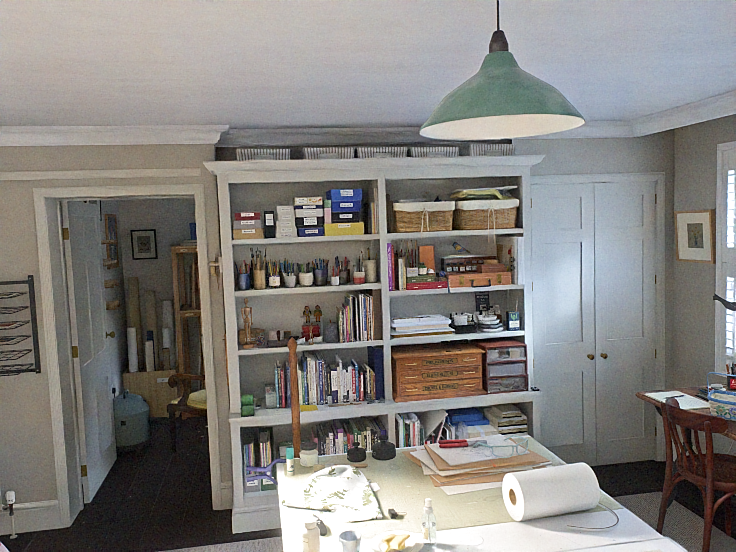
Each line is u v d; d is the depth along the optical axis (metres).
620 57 2.567
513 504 1.811
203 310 3.991
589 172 4.386
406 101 3.317
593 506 1.821
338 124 3.988
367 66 2.553
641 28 2.179
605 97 3.421
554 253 4.400
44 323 3.824
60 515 3.926
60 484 3.916
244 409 3.756
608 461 4.583
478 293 4.359
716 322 4.086
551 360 4.445
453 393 3.998
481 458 2.180
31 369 3.834
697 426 3.127
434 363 3.975
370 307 3.959
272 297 4.127
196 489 4.437
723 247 4.000
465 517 1.835
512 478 1.802
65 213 4.094
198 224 3.945
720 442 4.182
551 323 4.436
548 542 1.679
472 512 1.865
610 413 4.570
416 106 3.470
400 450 2.386
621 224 4.471
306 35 2.110
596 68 2.741
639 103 3.649
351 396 3.975
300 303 4.162
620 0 1.886
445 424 4.082
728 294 3.994
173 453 5.173
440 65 2.581
